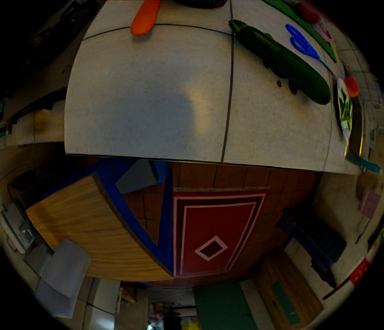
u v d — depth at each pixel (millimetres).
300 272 1046
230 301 1346
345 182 768
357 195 523
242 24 74
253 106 140
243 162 162
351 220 528
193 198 1088
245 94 134
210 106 135
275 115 146
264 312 945
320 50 99
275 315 626
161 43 103
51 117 203
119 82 113
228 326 790
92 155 135
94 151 133
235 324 802
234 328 715
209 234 1261
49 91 113
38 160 495
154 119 133
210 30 100
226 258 1496
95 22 62
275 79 129
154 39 99
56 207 142
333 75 123
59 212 146
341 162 215
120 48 96
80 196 143
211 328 802
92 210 152
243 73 125
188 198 1082
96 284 471
